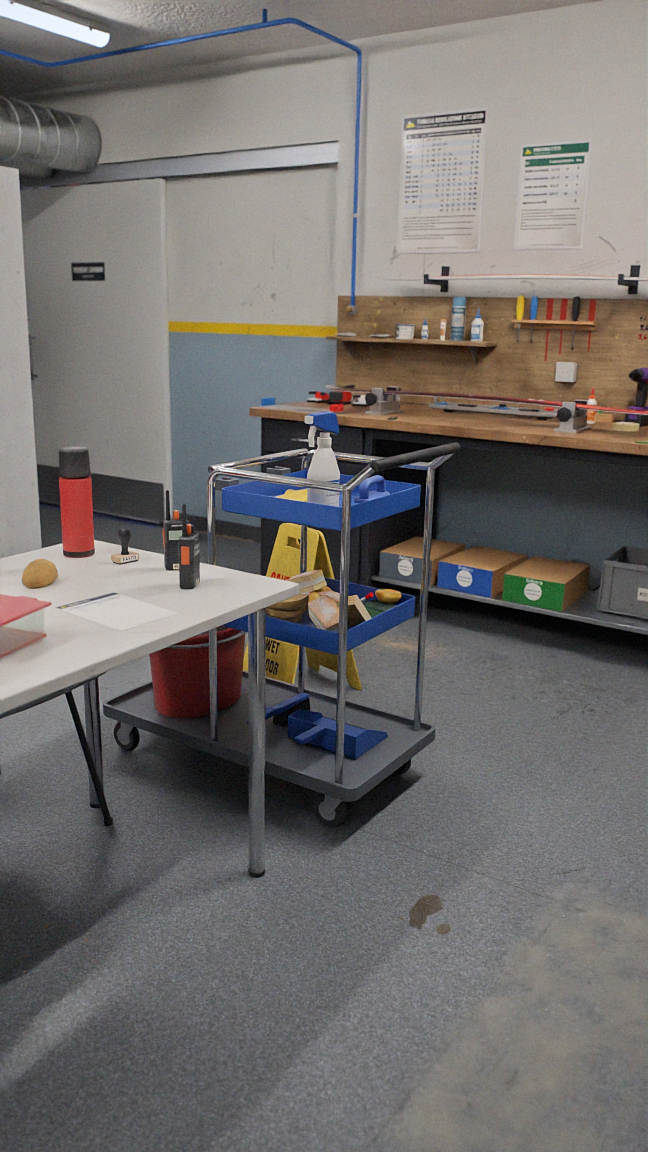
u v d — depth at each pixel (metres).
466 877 2.270
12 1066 1.666
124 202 5.449
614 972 1.946
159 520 5.860
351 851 2.369
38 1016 1.787
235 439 5.433
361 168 4.519
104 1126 1.548
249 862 2.248
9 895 2.156
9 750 2.864
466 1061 1.704
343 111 4.505
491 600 3.909
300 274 4.939
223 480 2.480
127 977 1.900
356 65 4.414
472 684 3.466
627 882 2.262
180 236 5.330
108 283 5.661
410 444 4.313
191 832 2.439
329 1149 1.515
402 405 4.547
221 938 2.027
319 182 4.754
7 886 2.190
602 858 2.361
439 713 3.207
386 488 2.599
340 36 4.342
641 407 3.862
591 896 2.204
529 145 4.045
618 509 4.186
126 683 3.401
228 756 2.560
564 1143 1.535
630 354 3.990
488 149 4.153
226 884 2.220
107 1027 1.765
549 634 4.035
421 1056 1.713
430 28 4.176
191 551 1.988
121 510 6.032
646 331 3.932
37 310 6.063
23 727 3.024
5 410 4.093
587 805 2.619
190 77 4.956
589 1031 1.782
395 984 1.899
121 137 5.310
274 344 5.131
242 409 5.355
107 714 2.812
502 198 4.167
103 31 4.220
